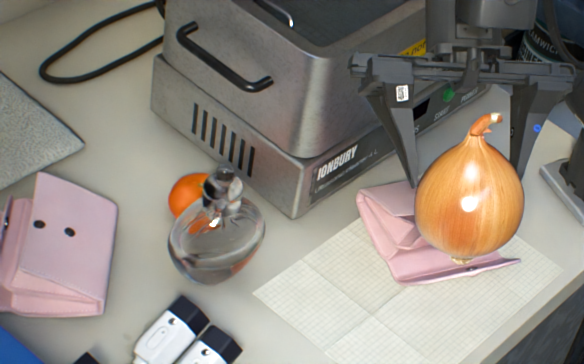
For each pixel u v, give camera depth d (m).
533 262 1.160
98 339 1.003
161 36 1.274
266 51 1.037
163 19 1.304
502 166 0.890
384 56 0.913
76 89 1.203
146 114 1.198
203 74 1.108
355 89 1.071
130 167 1.144
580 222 1.208
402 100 0.894
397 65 0.891
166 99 1.163
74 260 1.004
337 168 1.132
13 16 1.253
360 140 1.136
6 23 1.251
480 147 0.891
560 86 0.916
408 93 0.891
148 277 1.058
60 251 1.001
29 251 0.986
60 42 1.246
